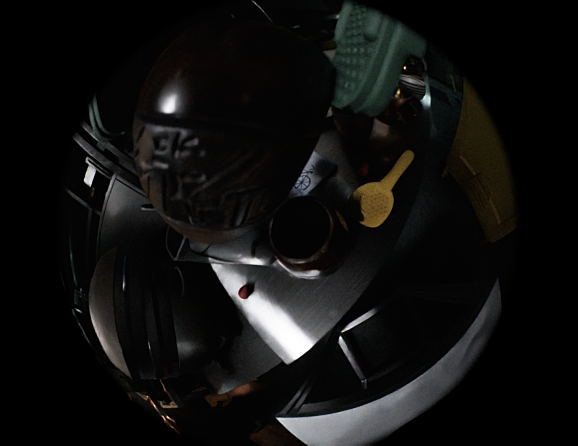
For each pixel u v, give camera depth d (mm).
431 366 54
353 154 259
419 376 56
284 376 731
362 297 787
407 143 211
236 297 255
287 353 178
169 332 213
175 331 228
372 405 63
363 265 188
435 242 655
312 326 184
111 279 134
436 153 785
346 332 736
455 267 505
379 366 517
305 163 53
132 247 422
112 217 294
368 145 251
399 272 732
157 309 219
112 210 286
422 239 716
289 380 702
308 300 202
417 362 90
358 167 220
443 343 74
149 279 254
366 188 218
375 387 102
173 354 188
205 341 297
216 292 506
